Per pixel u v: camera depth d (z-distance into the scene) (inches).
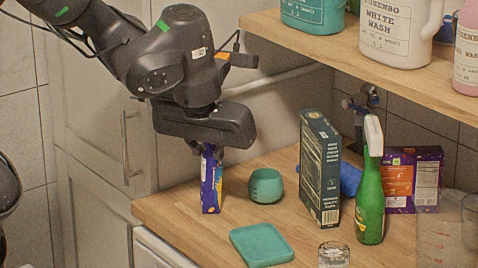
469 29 62.81
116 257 90.50
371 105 86.77
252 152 86.95
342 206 79.19
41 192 95.39
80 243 96.04
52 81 90.89
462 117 63.00
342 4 73.73
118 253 89.95
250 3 81.29
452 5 71.61
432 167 76.42
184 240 74.77
